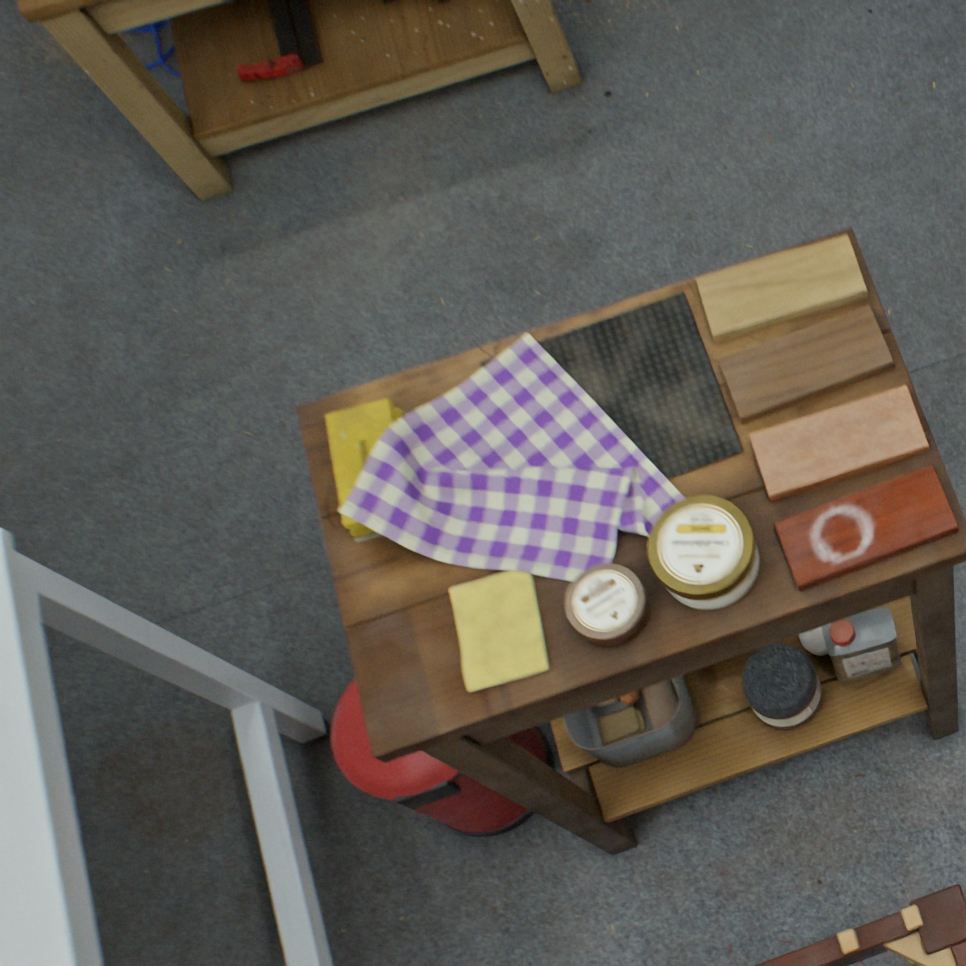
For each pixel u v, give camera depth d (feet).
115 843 6.409
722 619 3.966
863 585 3.988
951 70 7.691
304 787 6.470
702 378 4.211
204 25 7.403
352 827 6.402
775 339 4.257
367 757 5.386
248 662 6.678
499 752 4.500
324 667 6.659
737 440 4.140
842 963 4.059
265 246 7.444
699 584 3.828
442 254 7.396
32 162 7.665
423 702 3.911
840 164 7.510
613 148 7.586
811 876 6.269
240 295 7.349
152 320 7.314
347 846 6.374
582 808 5.446
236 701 5.785
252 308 7.321
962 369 7.084
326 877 6.330
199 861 6.371
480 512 4.090
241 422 7.102
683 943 6.189
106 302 7.358
